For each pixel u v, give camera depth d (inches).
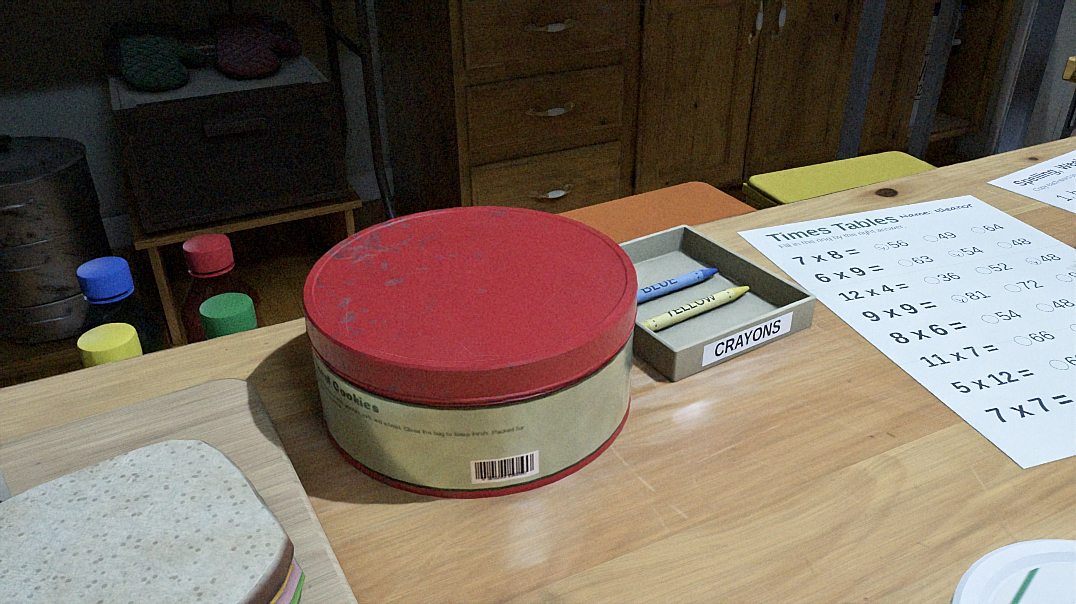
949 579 13.84
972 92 107.56
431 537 14.77
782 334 20.06
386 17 88.18
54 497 12.95
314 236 92.85
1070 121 70.55
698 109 86.39
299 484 15.10
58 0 78.77
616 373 16.15
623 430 17.24
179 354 19.85
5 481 15.22
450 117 76.95
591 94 79.66
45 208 66.98
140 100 66.57
